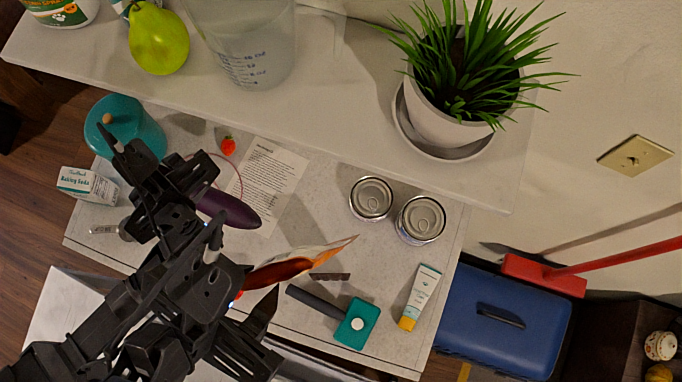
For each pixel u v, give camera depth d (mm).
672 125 467
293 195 928
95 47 516
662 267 963
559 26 408
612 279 1231
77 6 481
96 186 828
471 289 1439
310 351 1682
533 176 775
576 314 1710
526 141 490
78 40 519
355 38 516
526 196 875
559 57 454
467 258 1640
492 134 478
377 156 484
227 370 409
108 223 913
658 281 1081
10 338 1664
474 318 1419
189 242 506
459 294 1436
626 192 686
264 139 954
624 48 392
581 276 1326
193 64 509
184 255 316
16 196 1808
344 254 902
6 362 1639
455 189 477
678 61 367
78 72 509
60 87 1927
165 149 940
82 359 493
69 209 1796
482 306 1427
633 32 366
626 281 1198
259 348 401
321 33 517
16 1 1525
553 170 722
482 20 367
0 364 1636
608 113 509
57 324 884
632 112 484
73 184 810
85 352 499
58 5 464
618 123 519
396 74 506
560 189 782
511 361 1393
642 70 408
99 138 796
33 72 1812
